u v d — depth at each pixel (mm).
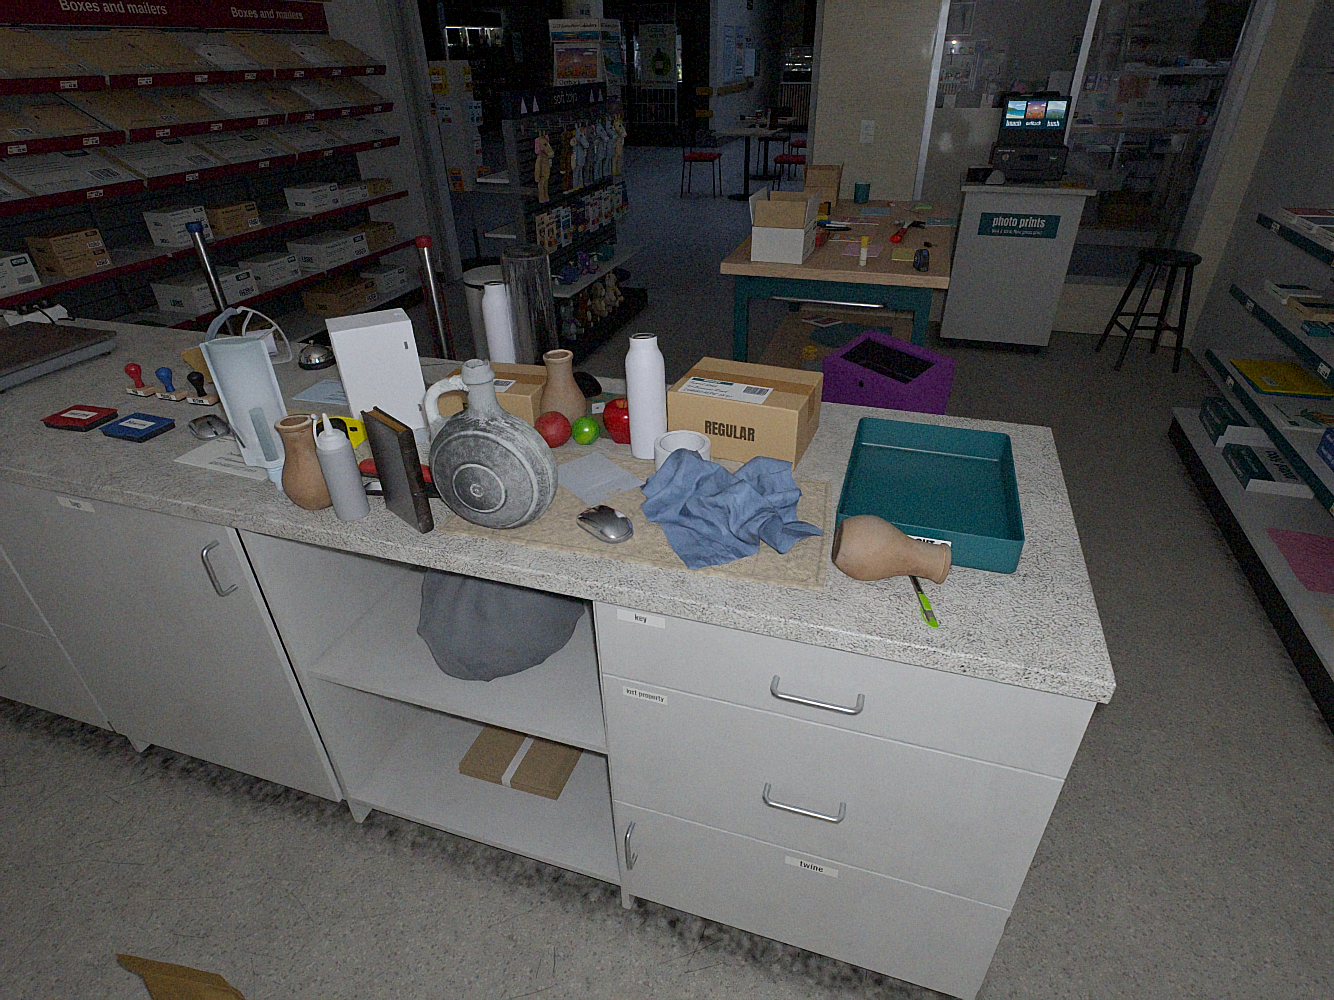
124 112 3309
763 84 16262
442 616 1389
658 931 1520
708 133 13394
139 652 1604
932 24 3822
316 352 1751
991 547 1025
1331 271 2966
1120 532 2729
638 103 13729
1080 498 2937
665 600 1015
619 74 5188
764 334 4672
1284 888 1577
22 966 1480
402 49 4851
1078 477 3079
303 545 1435
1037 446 1372
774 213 2585
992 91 10123
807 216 2556
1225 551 2618
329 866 1653
